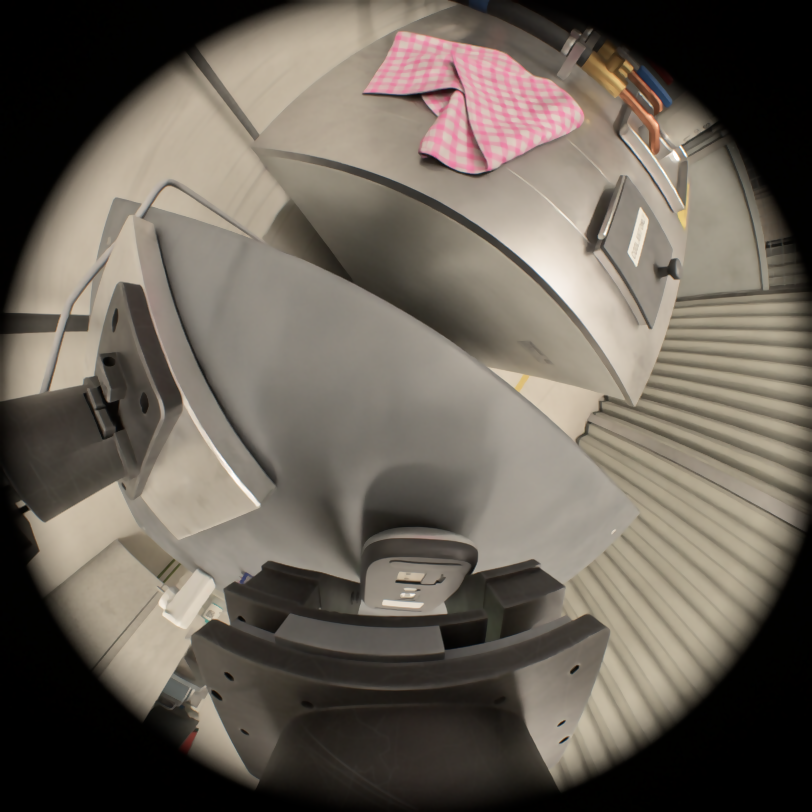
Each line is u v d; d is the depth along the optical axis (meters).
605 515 0.104
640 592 0.322
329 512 0.085
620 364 0.147
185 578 0.317
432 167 0.095
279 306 0.058
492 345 0.403
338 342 0.063
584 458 0.082
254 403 0.068
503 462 0.079
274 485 0.076
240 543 0.099
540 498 0.088
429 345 0.064
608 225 0.088
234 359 0.062
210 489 0.060
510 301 0.196
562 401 1.118
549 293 0.137
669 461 0.494
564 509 0.094
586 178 0.085
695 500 0.303
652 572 0.328
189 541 0.109
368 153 0.088
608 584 0.471
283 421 0.070
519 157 0.086
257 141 0.066
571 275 0.123
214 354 0.061
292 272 0.054
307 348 0.063
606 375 0.171
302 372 0.065
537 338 0.233
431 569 0.060
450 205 0.108
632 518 0.117
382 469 0.078
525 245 0.117
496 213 0.109
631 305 0.124
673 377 0.607
